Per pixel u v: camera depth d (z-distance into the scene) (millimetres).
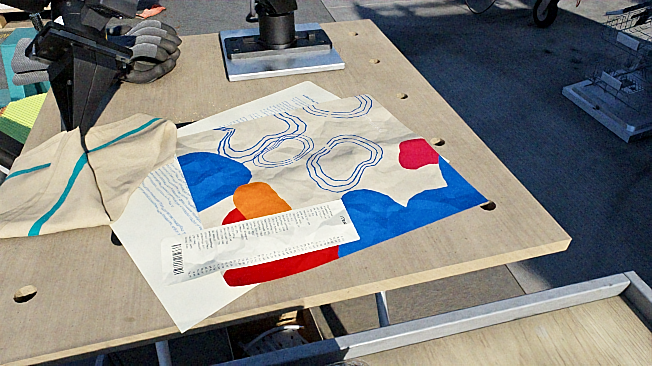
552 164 1880
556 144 1993
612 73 2304
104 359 976
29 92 1788
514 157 1916
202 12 3236
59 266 437
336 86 725
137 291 416
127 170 541
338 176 539
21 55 684
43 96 1559
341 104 675
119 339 380
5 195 510
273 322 1259
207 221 480
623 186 1774
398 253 454
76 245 458
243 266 435
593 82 2216
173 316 395
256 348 1202
